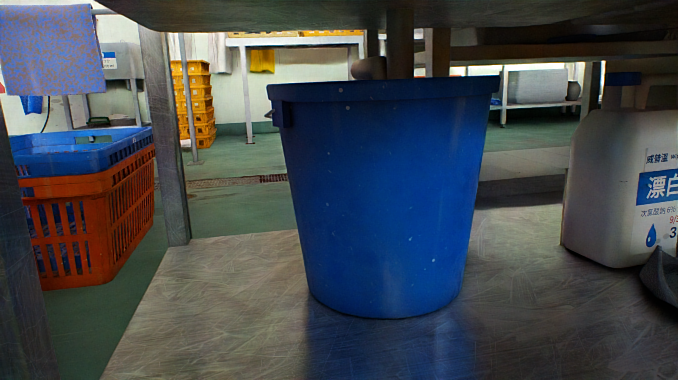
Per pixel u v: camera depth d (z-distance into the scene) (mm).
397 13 536
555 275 648
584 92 1608
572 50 951
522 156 1387
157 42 744
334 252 535
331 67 4431
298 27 683
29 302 273
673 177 638
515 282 631
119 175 1179
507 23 743
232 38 3499
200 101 3456
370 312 545
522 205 1030
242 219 1646
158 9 476
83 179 1040
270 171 2518
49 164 1019
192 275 698
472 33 1057
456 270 566
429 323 535
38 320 282
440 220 515
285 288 641
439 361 463
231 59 4178
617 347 474
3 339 258
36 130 4061
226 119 4353
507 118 4913
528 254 726
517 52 929
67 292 1107
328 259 547
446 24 722
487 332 512
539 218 903
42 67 2528
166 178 796
